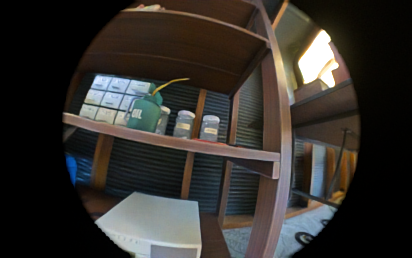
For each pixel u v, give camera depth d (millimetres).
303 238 361
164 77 533
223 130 711
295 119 375
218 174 640
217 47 319
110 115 308
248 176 679
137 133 138
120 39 278
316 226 432
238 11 388
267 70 269
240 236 438
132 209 237
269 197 181
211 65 412
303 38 848
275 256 286
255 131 758
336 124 316
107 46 299
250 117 779
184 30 264
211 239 293
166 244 160
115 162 516
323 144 681
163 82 684
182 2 364
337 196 767
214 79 506
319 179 843
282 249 319
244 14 397
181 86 705
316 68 1111
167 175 579
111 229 142
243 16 409
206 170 630
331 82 1207
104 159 468
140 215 225
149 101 226
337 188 910
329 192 221
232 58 358
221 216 432
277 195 164
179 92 697
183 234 199
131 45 314
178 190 574
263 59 296
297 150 830
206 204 584
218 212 442
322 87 212
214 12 412
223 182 474
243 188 654
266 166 194
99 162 429
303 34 811
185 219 260
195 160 632
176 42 311
